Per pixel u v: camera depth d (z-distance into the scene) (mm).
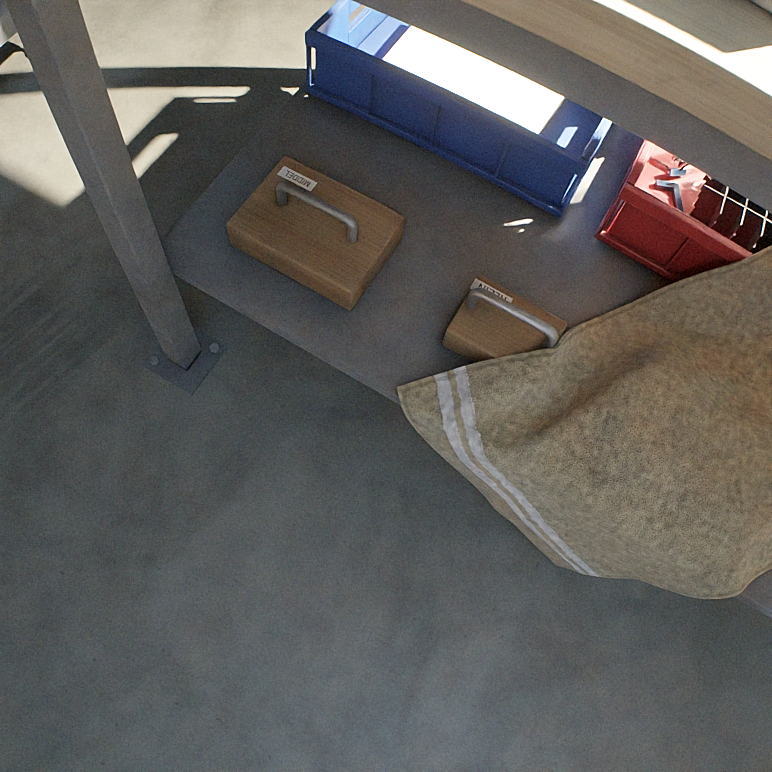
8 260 1109
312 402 1053
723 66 203
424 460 1031
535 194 894
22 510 957
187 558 952
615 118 281
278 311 827
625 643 947
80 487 977
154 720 866
